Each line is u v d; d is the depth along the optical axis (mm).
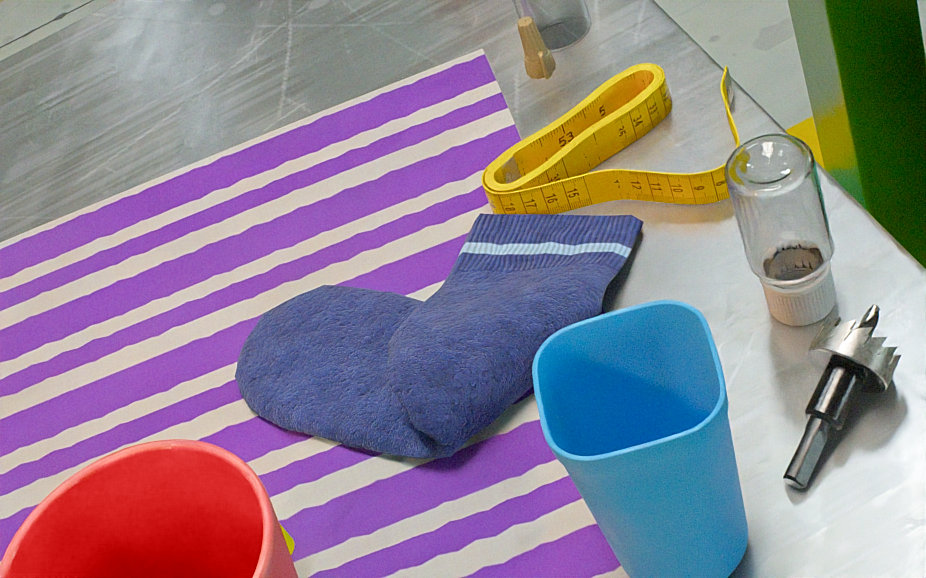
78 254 933
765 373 746
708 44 2176
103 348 877
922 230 1247
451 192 880
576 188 837
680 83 887
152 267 908
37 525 675
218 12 1050
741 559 687
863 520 683
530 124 899
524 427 763
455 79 940
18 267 940
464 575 720
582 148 851
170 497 694
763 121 850
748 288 781
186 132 979
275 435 803
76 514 685
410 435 766
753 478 712
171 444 678
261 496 646
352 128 937
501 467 752
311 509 767
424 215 874
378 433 773
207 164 953
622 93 877
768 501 702
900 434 705
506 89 923
